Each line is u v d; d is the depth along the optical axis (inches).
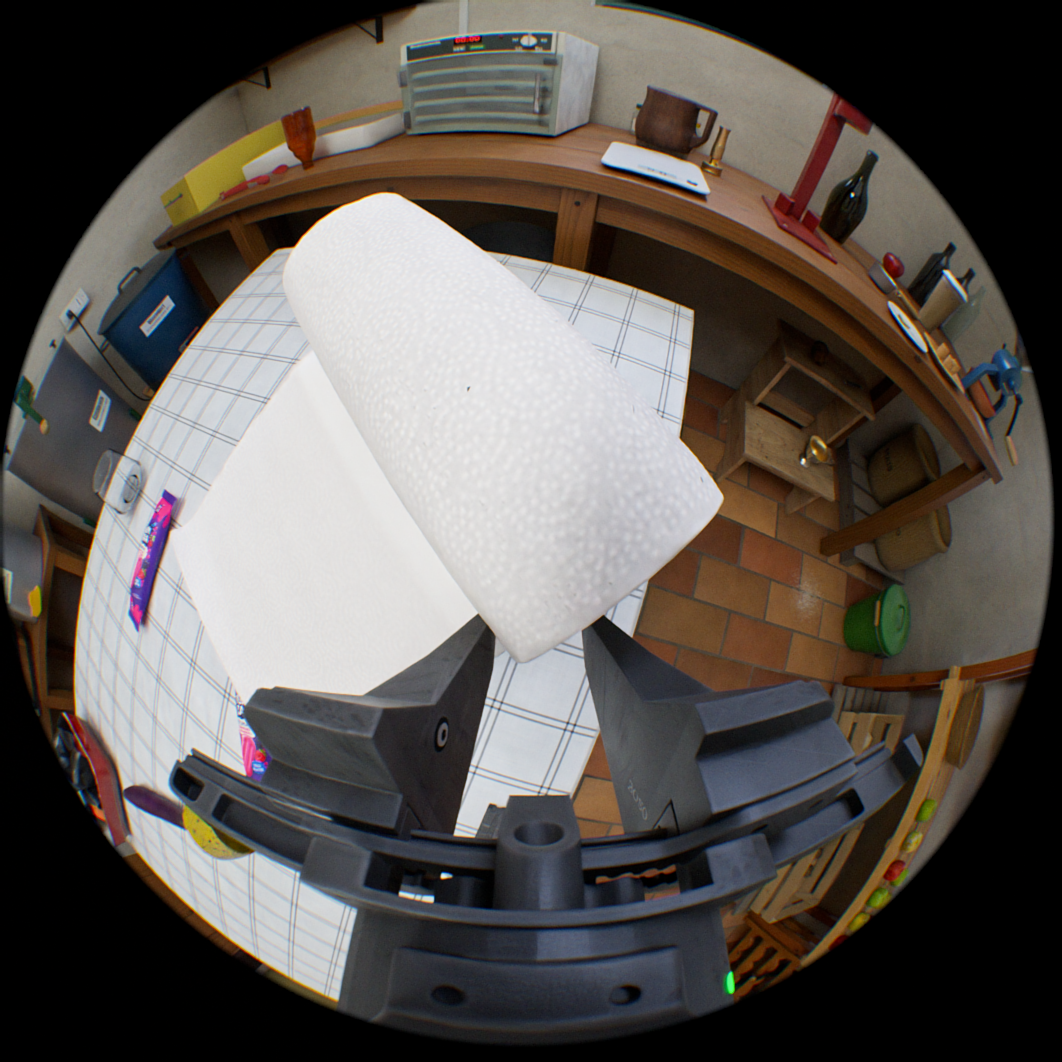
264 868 8.04
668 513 2.98
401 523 5.82
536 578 3.10
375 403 3.58
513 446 3.15
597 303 18.30
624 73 13.44
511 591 3.20
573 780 11.21
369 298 3.56
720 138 13.36
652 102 12.29
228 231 30.88
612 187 14.47
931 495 22.39
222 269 34.96
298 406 6.43
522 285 3.80
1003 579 14.48
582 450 3.08
